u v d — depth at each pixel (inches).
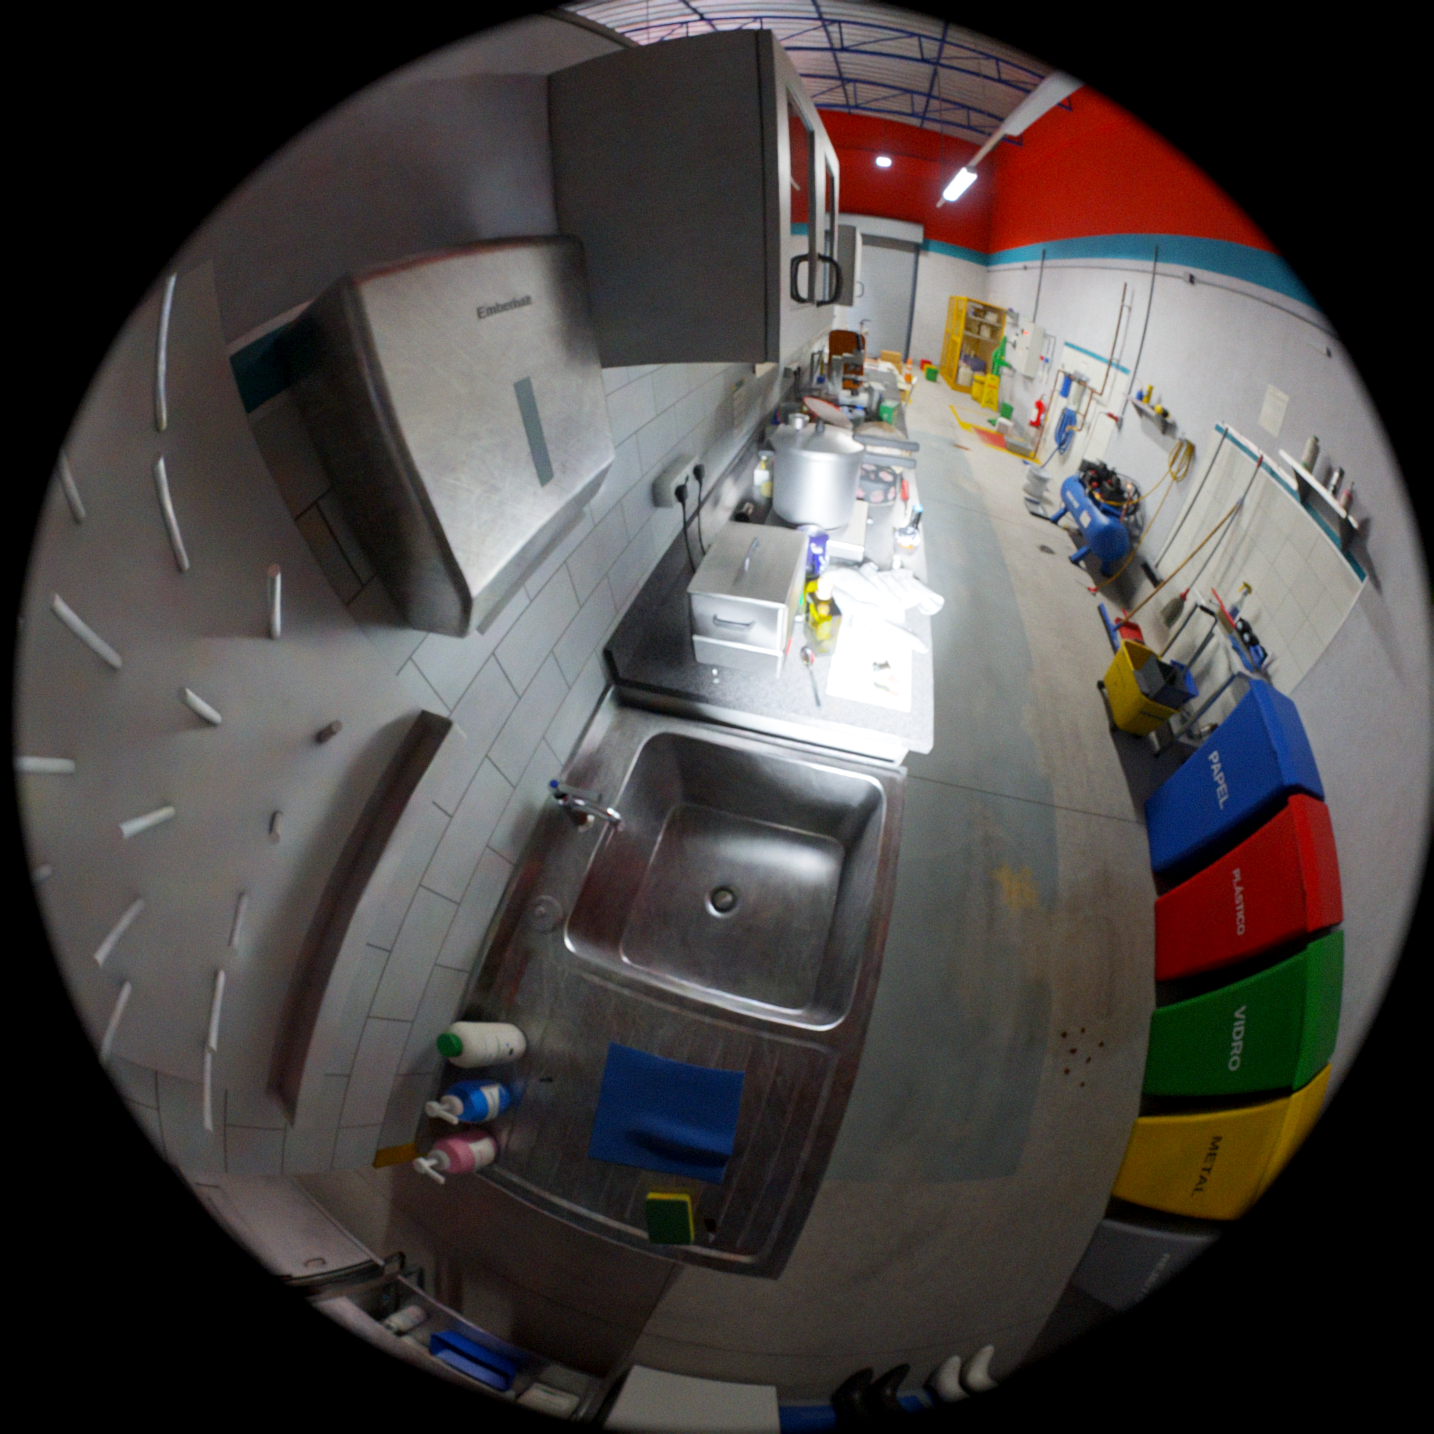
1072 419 117.93
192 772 5.92
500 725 22.75
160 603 4.17
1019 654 83.10
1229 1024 19.44
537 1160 16.35
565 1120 18.42
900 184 150.54
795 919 36.92
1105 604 94.64
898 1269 21.82
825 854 40.40
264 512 7.07
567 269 10.23
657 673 35.23
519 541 14.13
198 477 4.23
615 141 7.90
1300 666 29.14
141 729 3.93
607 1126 18.28
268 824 8.96
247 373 4.33
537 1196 14.43
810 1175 16.09
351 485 9.16
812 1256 25.74
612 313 17.00
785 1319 17.40
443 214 6.82
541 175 8.98
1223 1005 22.53
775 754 33.32
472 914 21.94
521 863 26.21
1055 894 53.76
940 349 267.61
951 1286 16.77
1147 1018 37.33
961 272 201.79
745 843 41.42
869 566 39.31
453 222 7.53
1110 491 86.51
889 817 29.90
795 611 34.50
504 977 23.71
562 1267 22.89
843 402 79.10
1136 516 87.84
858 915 28.37
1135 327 60.49
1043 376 141.87
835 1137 17.54
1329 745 20.44
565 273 10.27
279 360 5.20
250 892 7.89
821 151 13.65
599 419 16.29
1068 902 52.59
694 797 42.79
